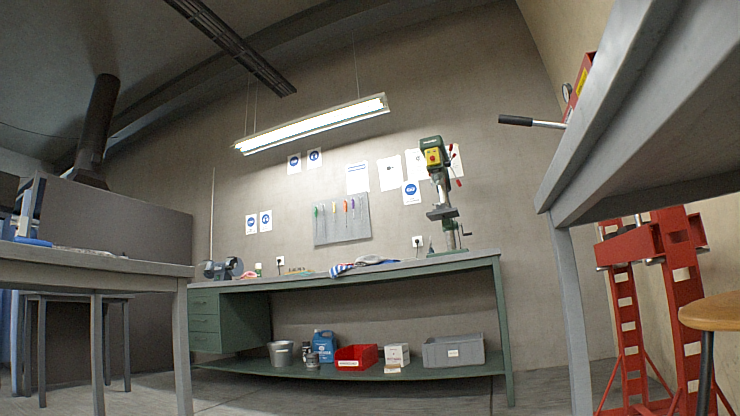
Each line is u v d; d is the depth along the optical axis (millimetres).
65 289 1095
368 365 2205
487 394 1787
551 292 2195
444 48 2987
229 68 3097
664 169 479
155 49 3019
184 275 1010
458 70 2879
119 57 2989
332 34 2836
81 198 2383
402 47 3170
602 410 1095
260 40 3133
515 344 2207
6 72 2639
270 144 3051
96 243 2460
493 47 2796
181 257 3388
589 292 2084
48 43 2493
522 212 2409
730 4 104
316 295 2908
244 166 3599
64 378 1900
